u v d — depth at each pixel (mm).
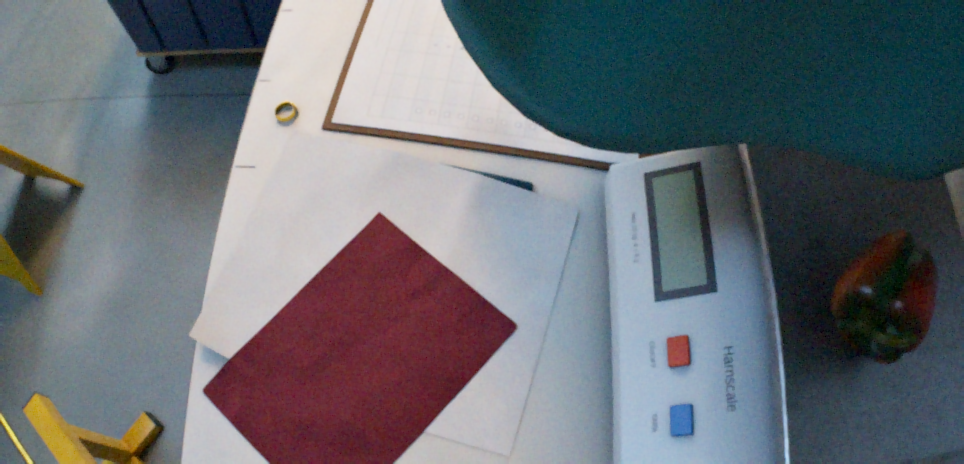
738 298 412
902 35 218
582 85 251
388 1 618
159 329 1347
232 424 432
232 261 488
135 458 1175
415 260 497
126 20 1378
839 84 257
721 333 409
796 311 381
